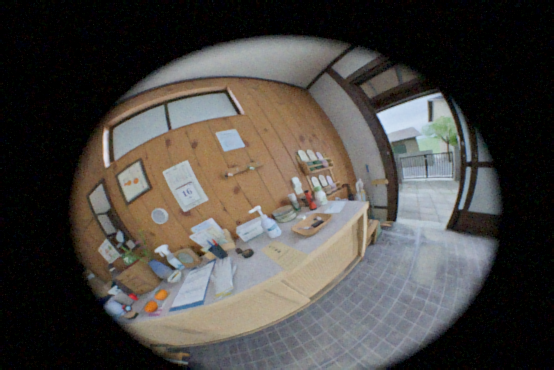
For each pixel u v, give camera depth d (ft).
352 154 3.378
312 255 0.932
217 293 0.597
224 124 1.364
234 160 1.722
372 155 2.712
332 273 1.718
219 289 0.647
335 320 1.127
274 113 1.778
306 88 1.816
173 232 1.337
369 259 2.496
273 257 1.051
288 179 2.379
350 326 0.829
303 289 1.361
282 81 1.320
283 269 0.828
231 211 1.897
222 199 1.774
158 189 1.076
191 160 1.304
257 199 2.115
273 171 2.165
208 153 1.432
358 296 1.533
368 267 2.243
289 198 2.312
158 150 0.855
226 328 0.651
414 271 1.189
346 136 2.941
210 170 1.546
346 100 1.571
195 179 1.430
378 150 2.381
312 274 1.353
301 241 1.187
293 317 1.524
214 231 1.472
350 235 1.685
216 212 1.754
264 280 0.746
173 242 1.338
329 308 1.526
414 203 3.456
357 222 1.687
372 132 2.023
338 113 2.280
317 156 2.648
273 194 2.267
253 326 0.904
